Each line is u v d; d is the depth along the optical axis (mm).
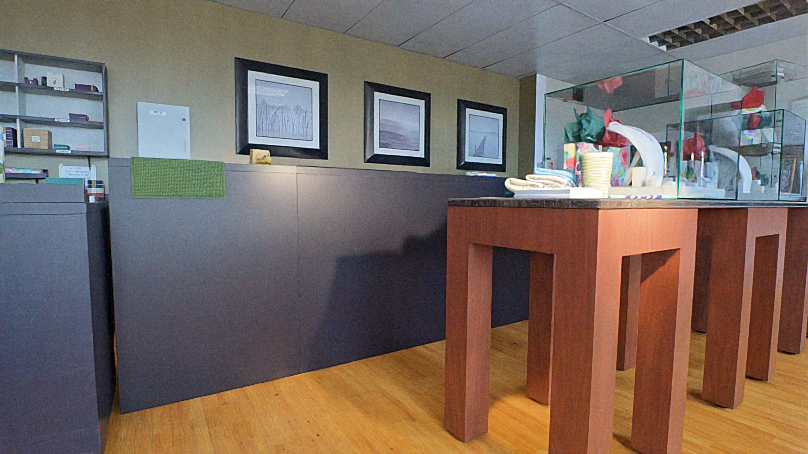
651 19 3341
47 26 2562
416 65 4187
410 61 4143
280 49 3410
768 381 1946
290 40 3452
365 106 3874
